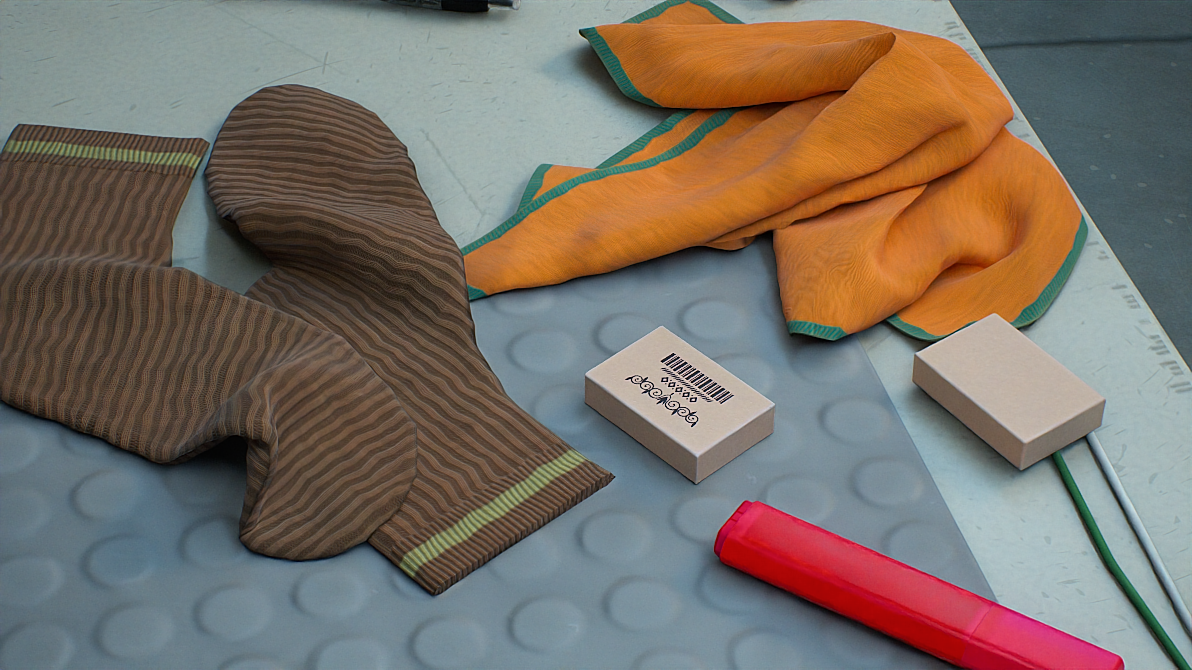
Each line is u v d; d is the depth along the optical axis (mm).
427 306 819
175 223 871
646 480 774
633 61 922
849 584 723
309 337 808
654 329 826
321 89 929
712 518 762
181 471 777
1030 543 759
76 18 963
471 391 797
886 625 718
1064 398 784
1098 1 2604
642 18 959
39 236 858
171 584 742
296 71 937
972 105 875
